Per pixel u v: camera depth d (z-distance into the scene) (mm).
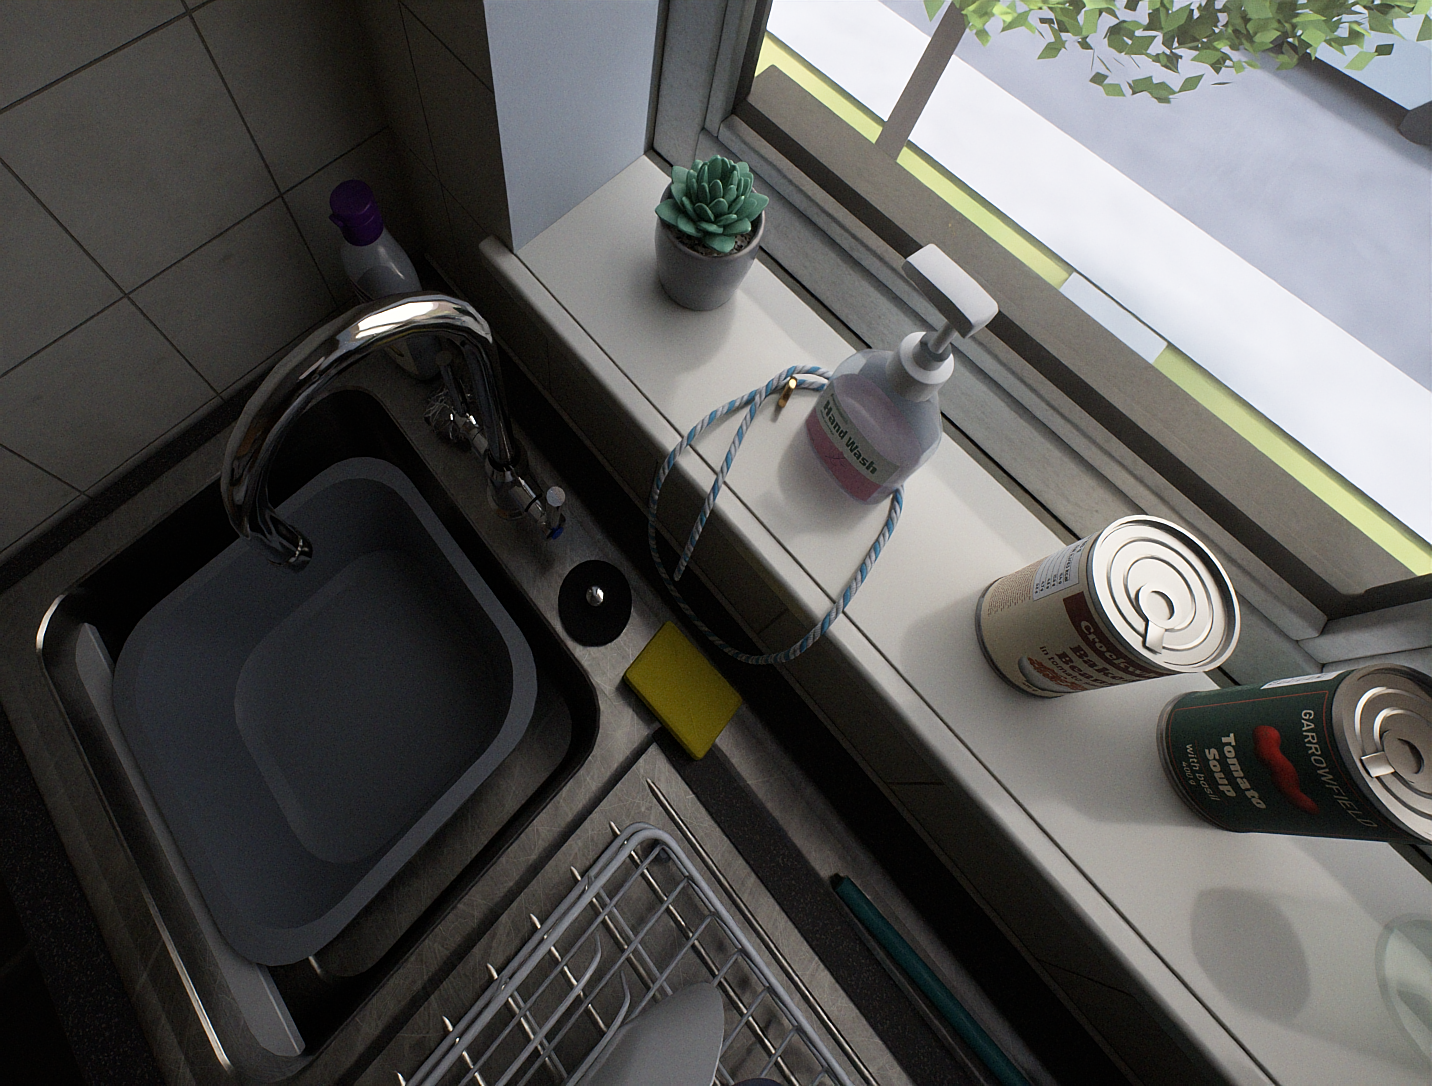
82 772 547
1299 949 370
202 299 596
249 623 711
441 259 729
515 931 515
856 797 551
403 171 661
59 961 500
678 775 559
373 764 703
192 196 529
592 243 550
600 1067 383
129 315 556
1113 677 352
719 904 434
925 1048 488
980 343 440
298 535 415
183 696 649
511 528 632
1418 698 318
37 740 555
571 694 713
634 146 571
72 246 489
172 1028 484
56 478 607
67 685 592
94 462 626
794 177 493
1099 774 402
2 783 545
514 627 625
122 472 657
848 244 480
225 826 591
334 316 728
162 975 496
